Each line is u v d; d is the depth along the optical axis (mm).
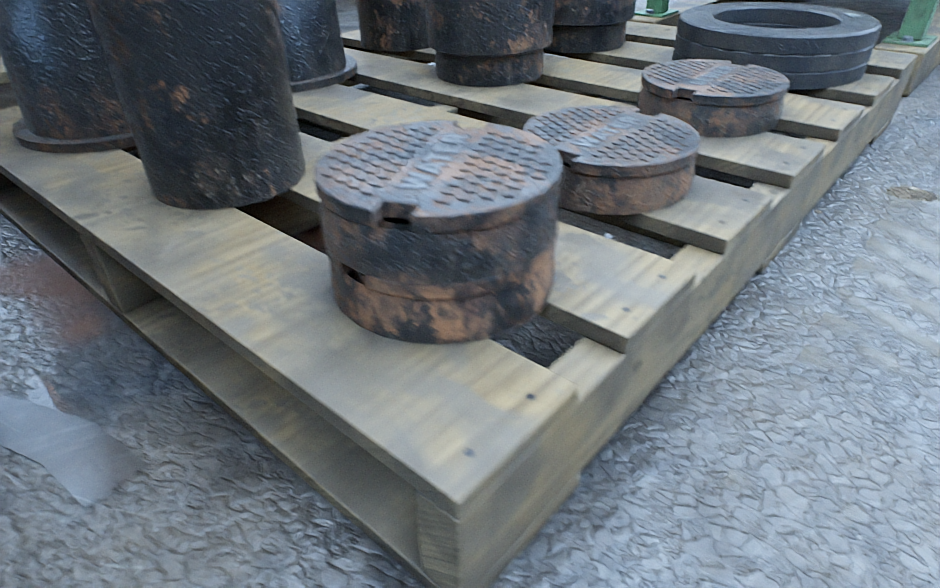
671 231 570
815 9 1016
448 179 411
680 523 440
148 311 655
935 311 638
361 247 398
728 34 899
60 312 687
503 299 419
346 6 2374
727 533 432
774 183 663
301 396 400
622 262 509
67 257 758
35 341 643
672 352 534
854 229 791
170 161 590
